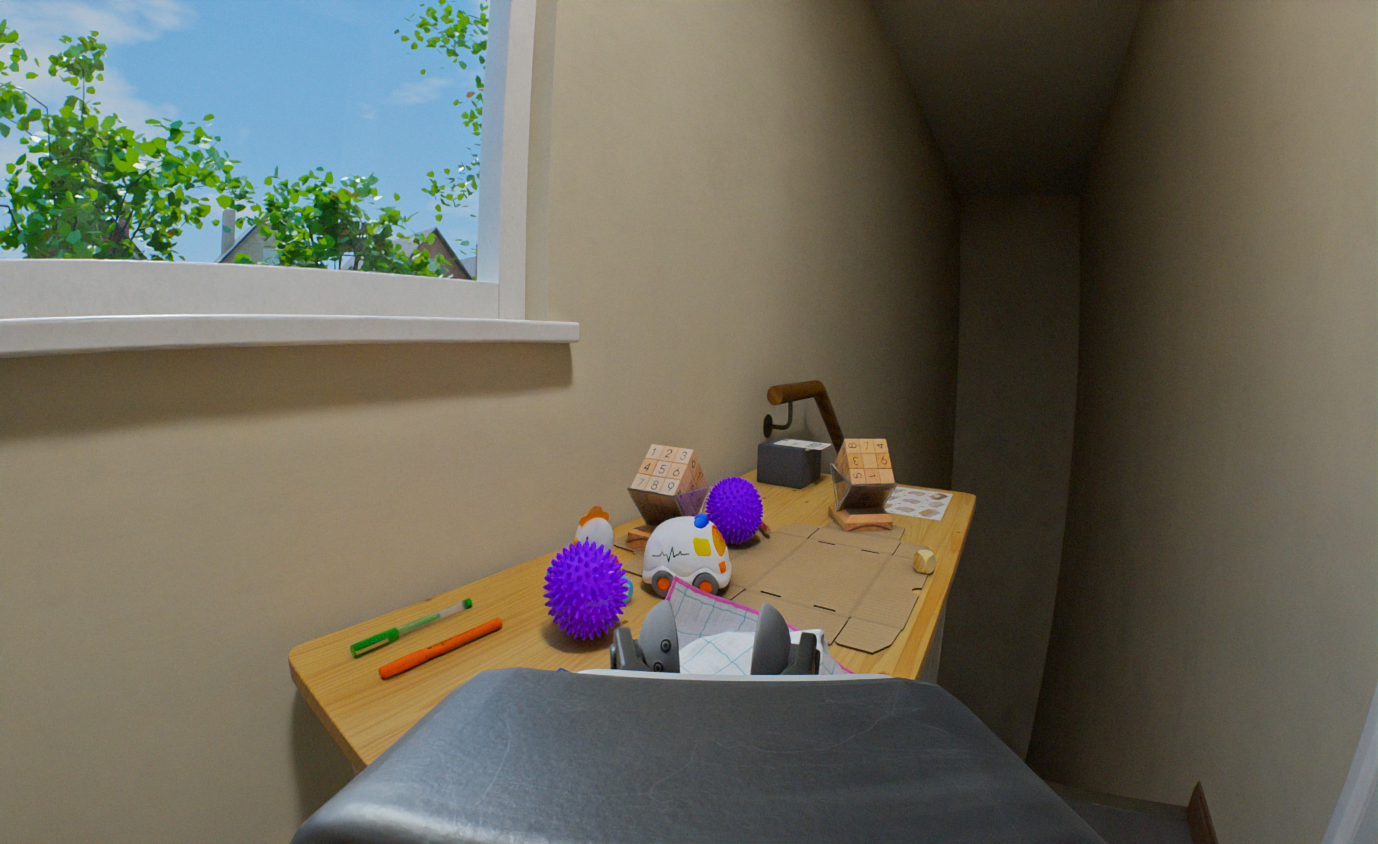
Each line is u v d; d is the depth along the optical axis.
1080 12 1.957
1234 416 1.090
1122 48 2.134
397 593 0.579
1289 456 0.781
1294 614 0.686
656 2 0.917
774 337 1.412
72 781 0.268
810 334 1.633
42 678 0.260
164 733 0.350
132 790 0.315
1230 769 0.809
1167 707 1.310
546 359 0.764
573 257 0.796
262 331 0.420
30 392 0.265
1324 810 0.447
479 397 0.671
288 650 0.466
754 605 0.608
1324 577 0.602
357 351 0.530
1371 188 0.479
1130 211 2.392
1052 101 2.870
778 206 1.397
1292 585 0.711
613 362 0.887
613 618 0.520
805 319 1.592
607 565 0.523
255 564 0.441
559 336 0.744
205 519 0.400
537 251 0.766
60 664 0.276
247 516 0.435
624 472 0.926
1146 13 1.702
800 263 1.541
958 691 5.536
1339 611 0.539
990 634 5.326
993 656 5.309
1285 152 0.761
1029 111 3.068
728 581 0.639
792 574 0.694
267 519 0.452
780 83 1.381
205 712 0.387
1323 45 0.549
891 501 1.031
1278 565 0.781
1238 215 1.047
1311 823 0.470
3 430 0.246
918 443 3.446
